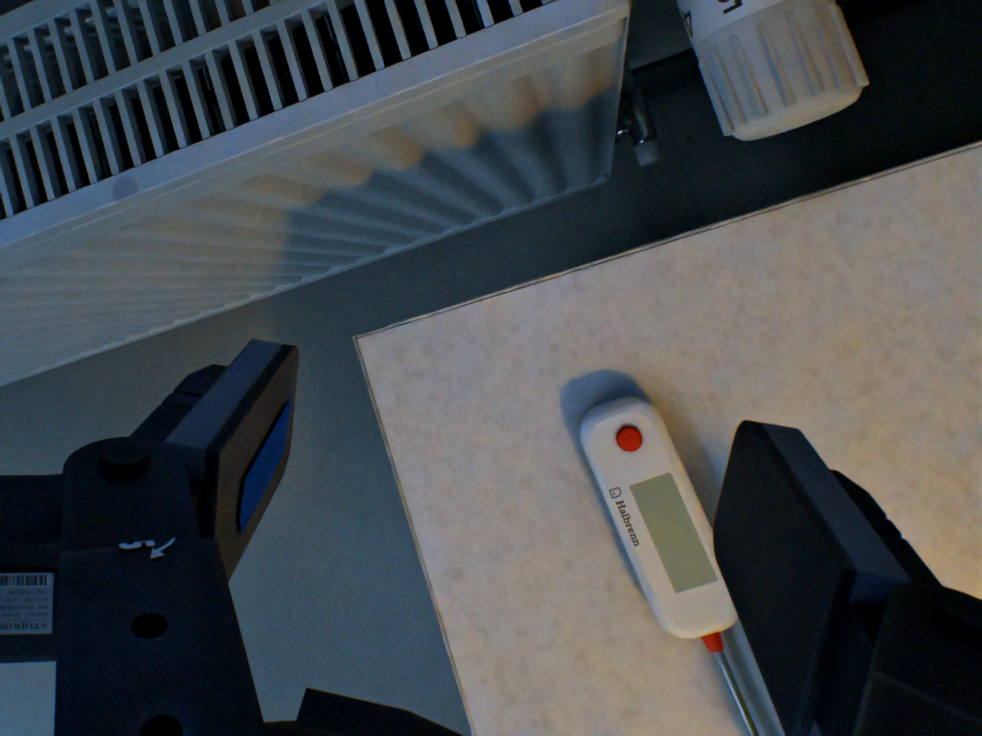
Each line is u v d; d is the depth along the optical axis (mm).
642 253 351
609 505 336
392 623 1136
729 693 337
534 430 361
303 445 1179
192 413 100
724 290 342
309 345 1182
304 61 465
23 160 368
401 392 378
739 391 339
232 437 97
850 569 83
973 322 318
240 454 101
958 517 317
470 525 367
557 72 371
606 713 349
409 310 1144
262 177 411
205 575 63
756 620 102
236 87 447
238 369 114
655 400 348
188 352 1234
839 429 329
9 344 712
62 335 772
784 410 335
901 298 325
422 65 318
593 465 338
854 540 88
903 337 324
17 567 81
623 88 852
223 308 961
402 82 320
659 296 349
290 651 1174
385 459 1146
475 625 365
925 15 985
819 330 332
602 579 351
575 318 358
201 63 354
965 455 317
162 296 706
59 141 362
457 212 784
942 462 319
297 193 464
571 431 357
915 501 321
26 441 1306
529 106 428
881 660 69
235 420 100
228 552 102
